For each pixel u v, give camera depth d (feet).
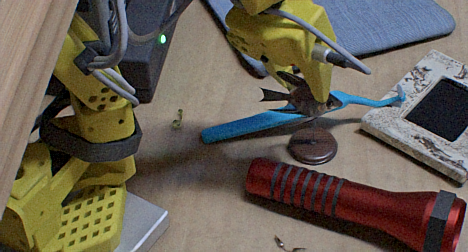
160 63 2.602
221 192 2.327
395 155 2.401
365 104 2.433
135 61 2.451
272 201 2.302
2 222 1.995
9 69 0.730
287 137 2.456
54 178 2.037
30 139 2.472
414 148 2.351
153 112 2.533
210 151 2.426
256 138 2.456
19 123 0.737
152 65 2.500
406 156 2.397
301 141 2.418
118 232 2.122
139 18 2.571
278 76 2.252
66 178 2.061
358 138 2.447
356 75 2.621
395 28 2.680
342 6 2.787
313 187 2.201
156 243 2.218
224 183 2.348
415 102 2.468
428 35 2.693
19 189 1.956
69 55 1.811
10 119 0.714
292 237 2.222
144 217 2.201
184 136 2.467
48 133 2.036
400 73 2.623
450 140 2.391
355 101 2.419
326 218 2.260
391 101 2.443
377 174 2.356
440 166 2.322
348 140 2.443
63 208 2.150
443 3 2.850
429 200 2.099
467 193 2.303
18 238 2.001
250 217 2.268
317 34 1.964
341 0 2.809
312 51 2.017
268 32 2.009
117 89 1.897
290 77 2.253
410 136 2.378
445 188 2.317
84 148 2.026
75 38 1.831
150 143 2.452
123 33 1.695
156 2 2.621
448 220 2.063
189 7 2.856
